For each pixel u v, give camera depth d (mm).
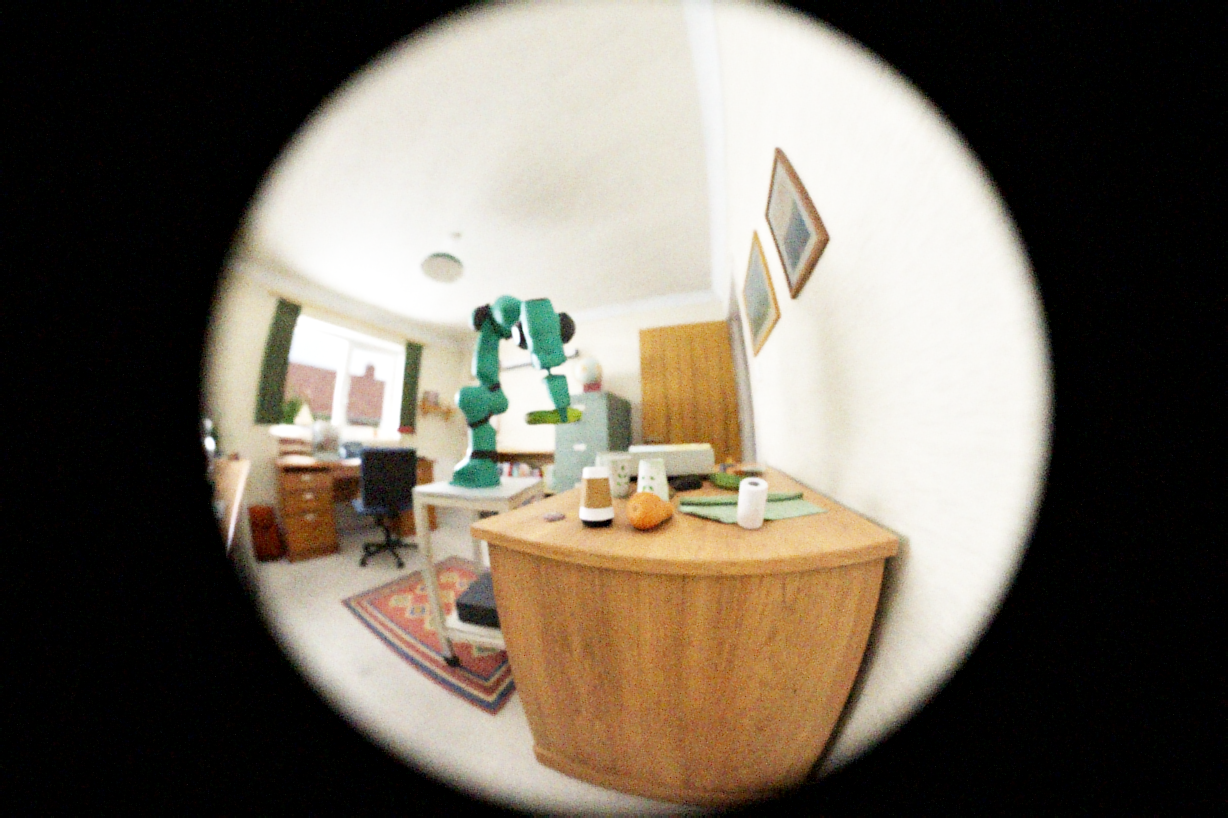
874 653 198
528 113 713
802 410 659
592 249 1764
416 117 560
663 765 238
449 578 1289
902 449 247
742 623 273
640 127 839
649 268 2032
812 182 348
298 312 1243
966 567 106
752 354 1313
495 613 713
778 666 240
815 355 539
